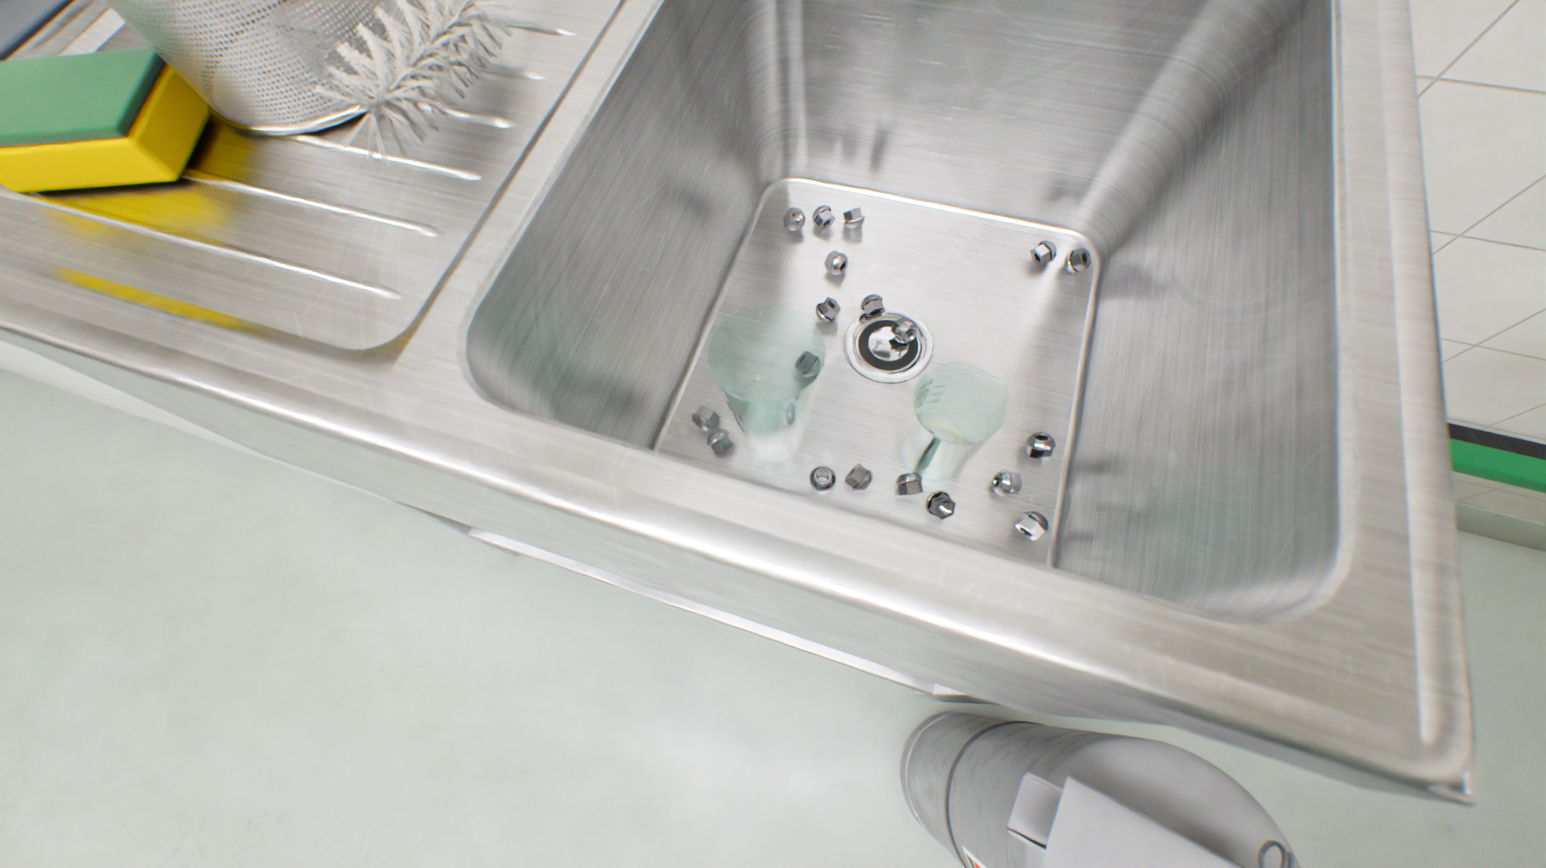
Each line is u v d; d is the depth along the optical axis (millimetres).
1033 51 506
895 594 236
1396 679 214
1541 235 605
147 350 309
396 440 278
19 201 371
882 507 542
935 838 915
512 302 335
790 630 490
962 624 230
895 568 241
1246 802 447
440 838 1007
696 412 572
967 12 496
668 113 444
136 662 1158
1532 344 716
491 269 317
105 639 1180
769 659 1082
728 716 1050
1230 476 315
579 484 263
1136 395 453
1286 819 938
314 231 344
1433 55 506
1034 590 234
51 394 1422
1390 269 279
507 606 1151
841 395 589
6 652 1184
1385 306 272
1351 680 215
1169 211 496
